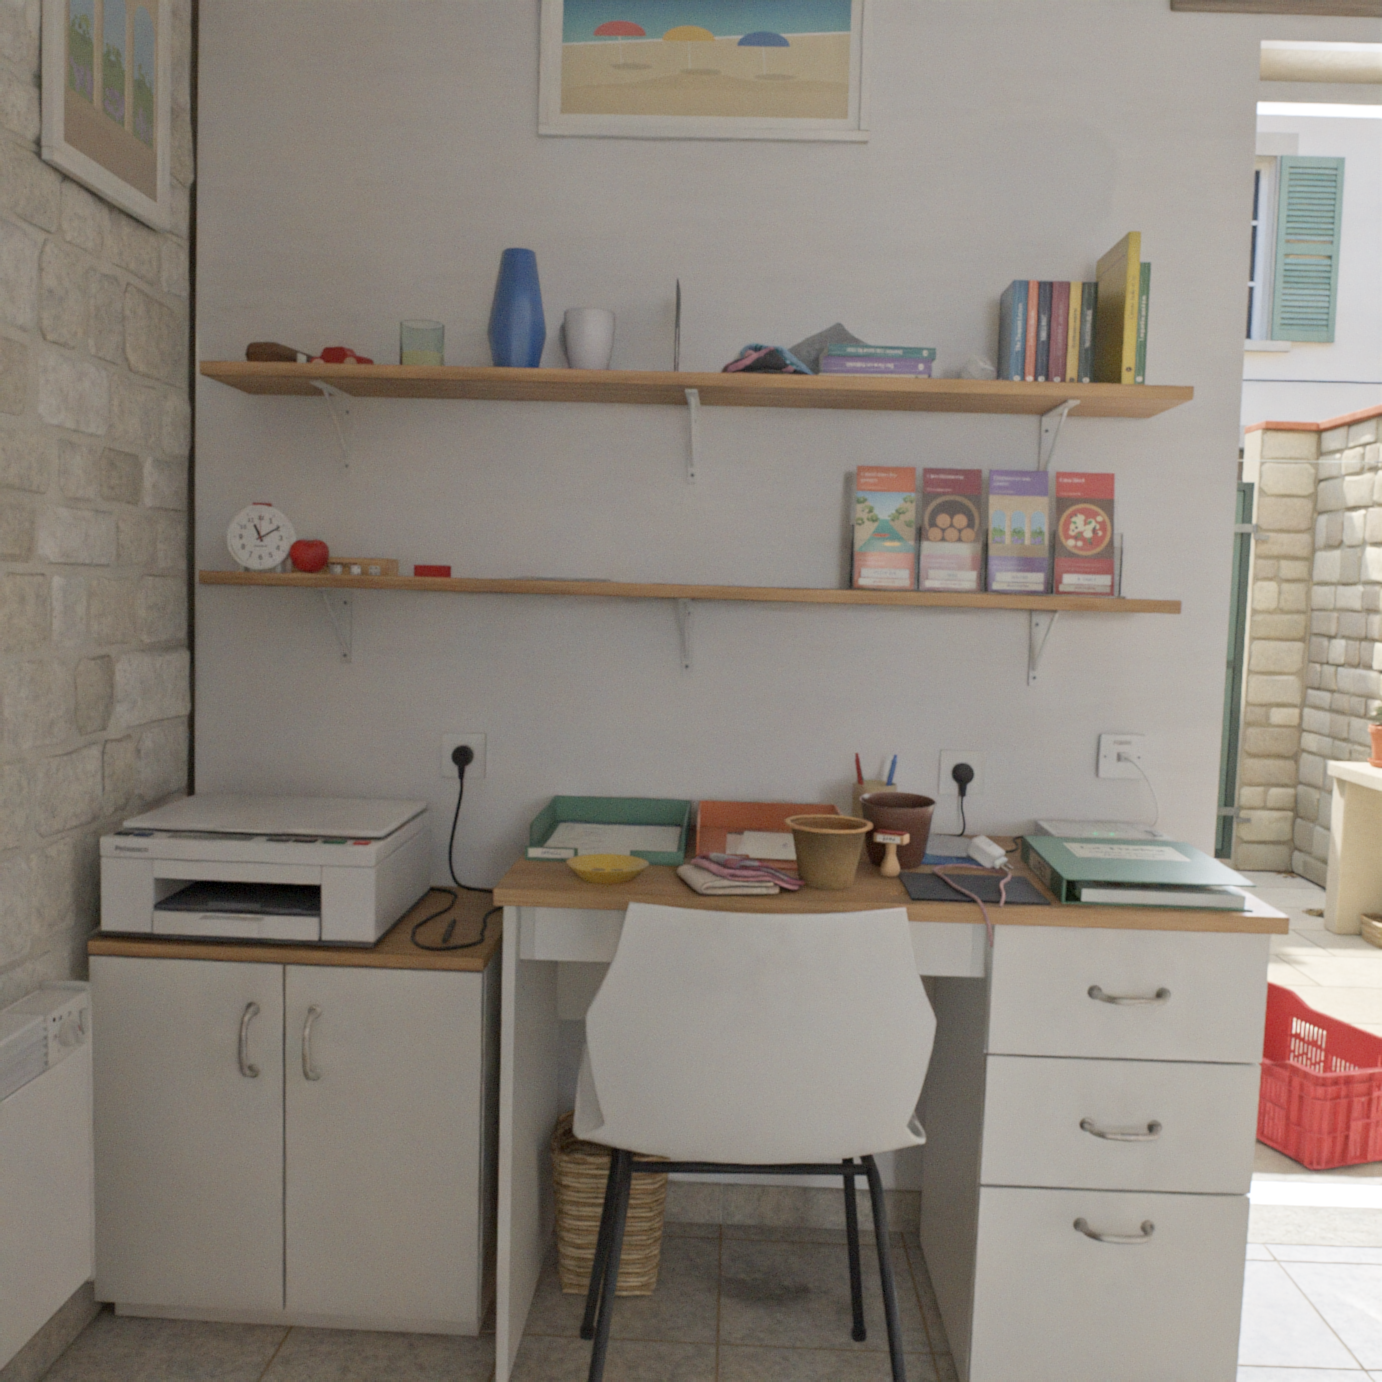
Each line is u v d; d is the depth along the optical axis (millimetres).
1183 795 2333
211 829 2003
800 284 2286
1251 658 5726
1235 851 5803
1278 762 5754
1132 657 2317
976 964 1870
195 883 2095
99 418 1989
